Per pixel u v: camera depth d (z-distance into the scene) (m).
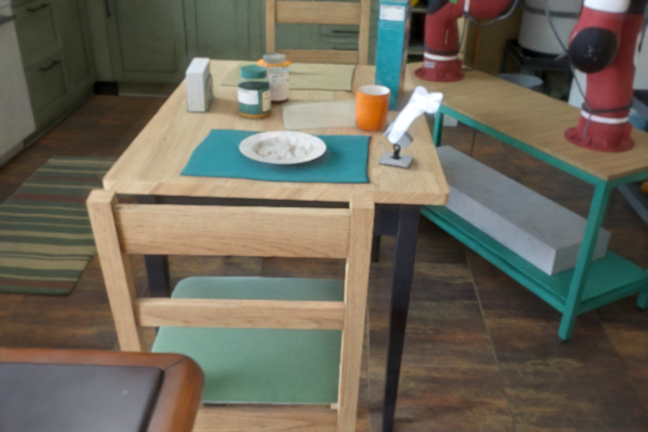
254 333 1.301
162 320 1.015
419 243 2.584
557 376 1.902
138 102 4.091
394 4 1.612
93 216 0.890
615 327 2.123
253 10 3.853
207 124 1.606
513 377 1.893
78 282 2.272
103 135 3.557
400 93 1.786
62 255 2.415
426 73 2.577
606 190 1.773
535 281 2.115
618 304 2.241
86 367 0.817
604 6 1.610
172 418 0.754
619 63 1.839
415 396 1.812
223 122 1.623
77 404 0.760
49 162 3.180
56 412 0.747
